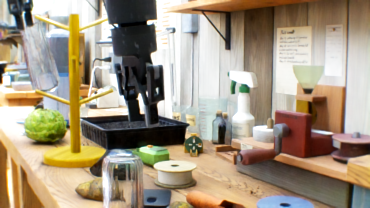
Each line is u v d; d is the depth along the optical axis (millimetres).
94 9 2710
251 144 923
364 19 987
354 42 1017
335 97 842
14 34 5007
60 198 773
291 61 1212
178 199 786
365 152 742
